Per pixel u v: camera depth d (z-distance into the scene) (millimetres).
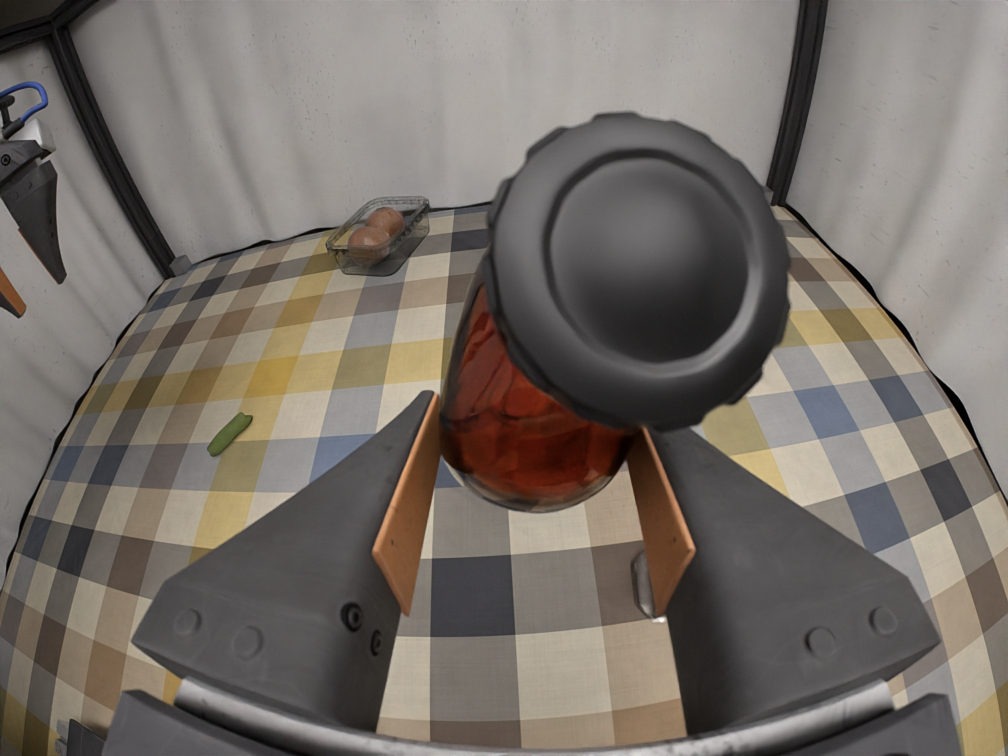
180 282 784
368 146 705
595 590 318
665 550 62
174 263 784
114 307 666
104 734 206
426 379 497
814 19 418
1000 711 114
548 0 502
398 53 571
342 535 58
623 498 371
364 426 459
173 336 639
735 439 395
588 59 584
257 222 805
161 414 507
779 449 379
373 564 57
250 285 710
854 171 507
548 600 317
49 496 414
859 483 333
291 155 698
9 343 397
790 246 630
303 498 65
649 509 73
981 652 168
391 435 83
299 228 818
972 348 331
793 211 946
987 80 183
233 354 575
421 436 84
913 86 317
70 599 307
